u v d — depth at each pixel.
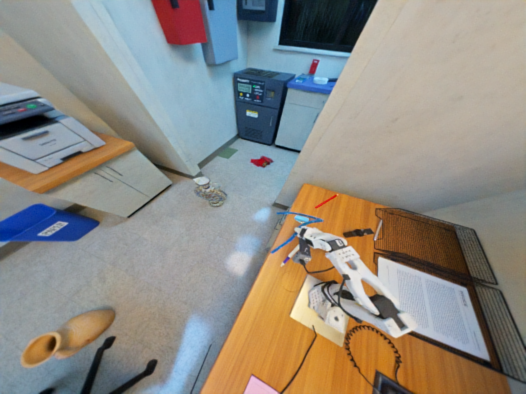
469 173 0.492
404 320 0.208
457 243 0.544
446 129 0.408
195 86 1.118
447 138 0.426
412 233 0.557
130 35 0.686
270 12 1.060
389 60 0.333
